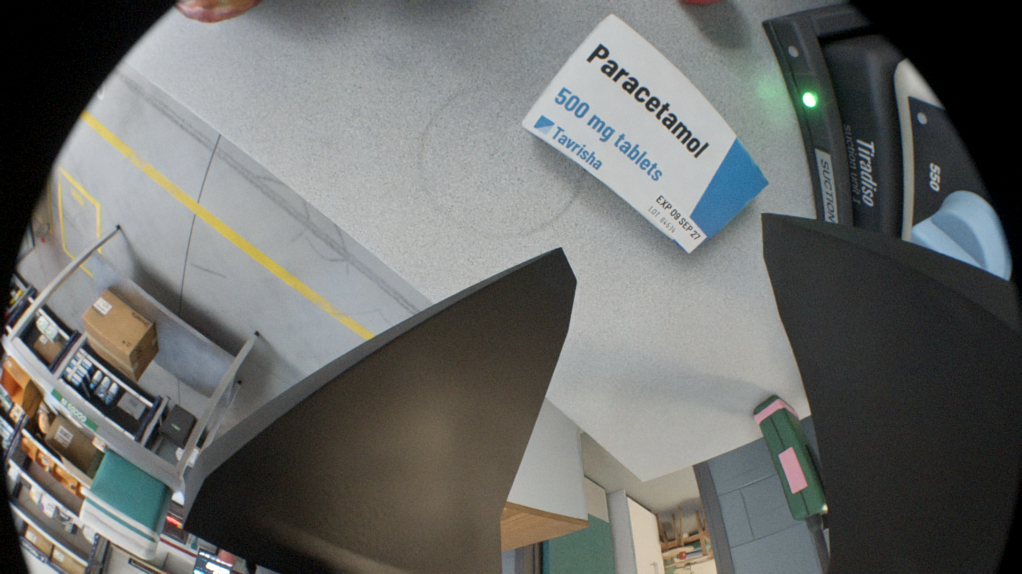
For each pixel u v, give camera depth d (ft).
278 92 0.270
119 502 1.878
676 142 0.316
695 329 0.665
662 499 9.914
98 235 1.993
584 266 0.562
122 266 2.672
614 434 1.019
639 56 0.230
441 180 0.436
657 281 0.576
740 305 0.599
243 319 4.075
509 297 0.174
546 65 0.293
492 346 0.169
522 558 5.222
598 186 0.441
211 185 2.312
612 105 0.290
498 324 0.170
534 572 5.221
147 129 1.303
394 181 0.431
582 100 0.288
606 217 0.483
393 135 0.370
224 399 4.610
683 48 0.240
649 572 8.082
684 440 1.057
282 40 0.200
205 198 2.415
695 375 0.788
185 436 6.073
